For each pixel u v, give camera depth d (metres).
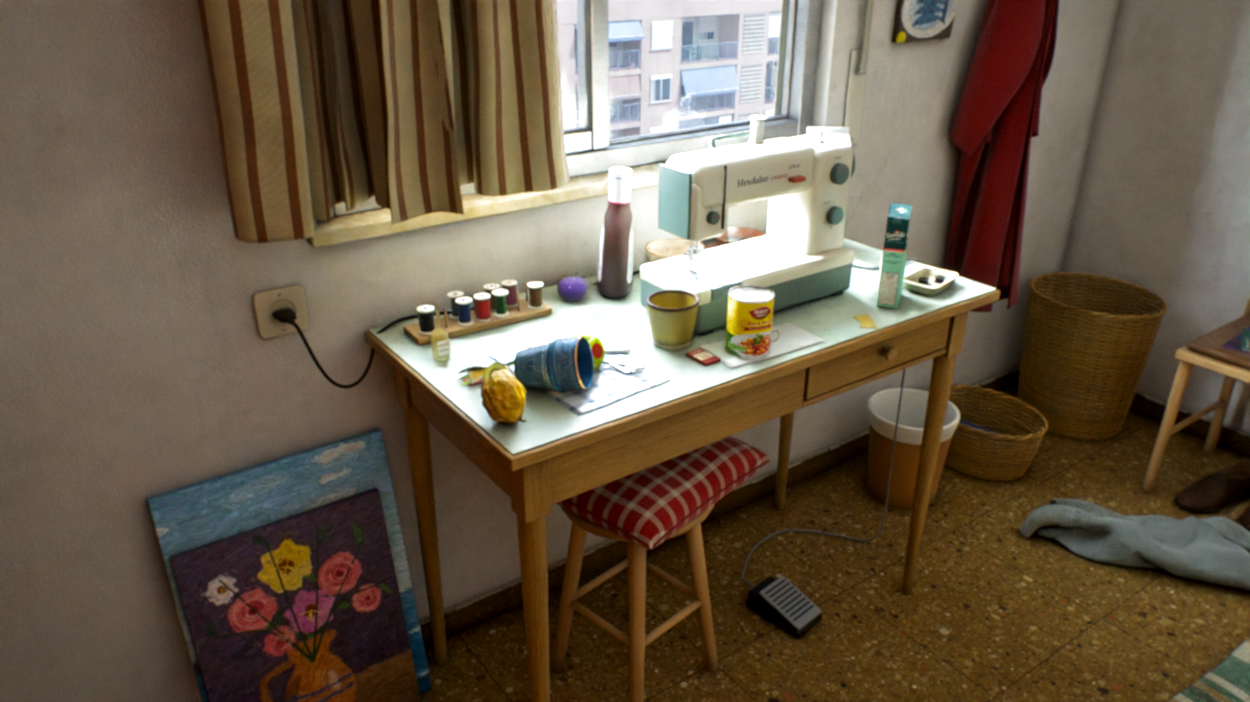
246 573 1.591
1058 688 1.876
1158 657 1.957
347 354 1.635
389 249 1.612
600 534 1.617
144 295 1.403
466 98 1.547
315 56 1.380
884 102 2.237
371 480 1.714
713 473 1.627
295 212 1.335
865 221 2.352
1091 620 2.060
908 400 2.527
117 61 1.276
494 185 1.539
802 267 1.678
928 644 1.989
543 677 1.485
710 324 1.588
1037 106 2.386
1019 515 2.428
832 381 1.664
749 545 2.305
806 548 2.295
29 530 1.424
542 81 1.487
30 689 1.511
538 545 1.370
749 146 1.628
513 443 1.263
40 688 1.520
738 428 1.558
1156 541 2.239
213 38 1.196
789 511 2.440
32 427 1.375
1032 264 2.913
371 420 1.710
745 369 1.477
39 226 1.290
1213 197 2.607
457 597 1.986
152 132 1.332
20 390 1.348
